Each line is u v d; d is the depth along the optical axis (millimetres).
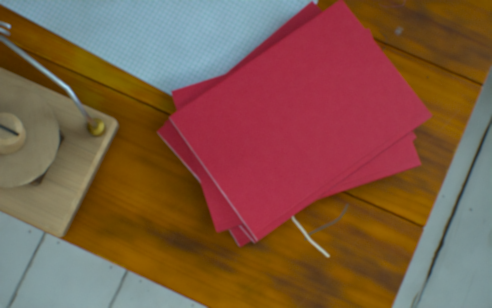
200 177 746
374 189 775
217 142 742
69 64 801
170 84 796
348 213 771
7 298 1484
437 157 781
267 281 758
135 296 1484
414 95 750
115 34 807
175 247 765
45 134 715
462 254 1497
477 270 1491
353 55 758
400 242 765
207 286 758
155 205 773
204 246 765
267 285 758
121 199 774
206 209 772
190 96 761
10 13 812
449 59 801
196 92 761
